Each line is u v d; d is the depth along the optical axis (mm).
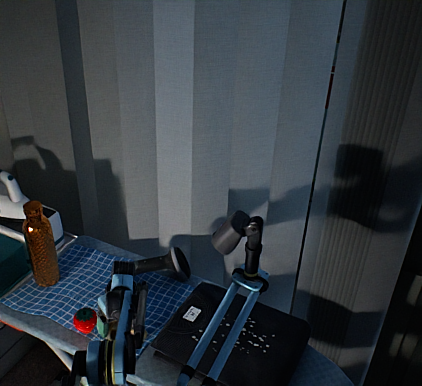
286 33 1176
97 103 1449
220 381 1143
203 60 1227
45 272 1392
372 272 1318
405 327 1566
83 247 1578
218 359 884
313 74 1161
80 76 1493
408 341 1611
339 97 1121
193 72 1237
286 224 1394
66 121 1616
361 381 1617
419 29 977
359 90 1085
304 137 1251
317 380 1207
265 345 1223
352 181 1201
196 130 1327
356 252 1294
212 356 1191
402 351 1641
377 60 1037
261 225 945
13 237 1469
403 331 1577
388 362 1667
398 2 971
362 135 1134
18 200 1495
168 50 1282
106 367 742
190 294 1358
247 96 1229
